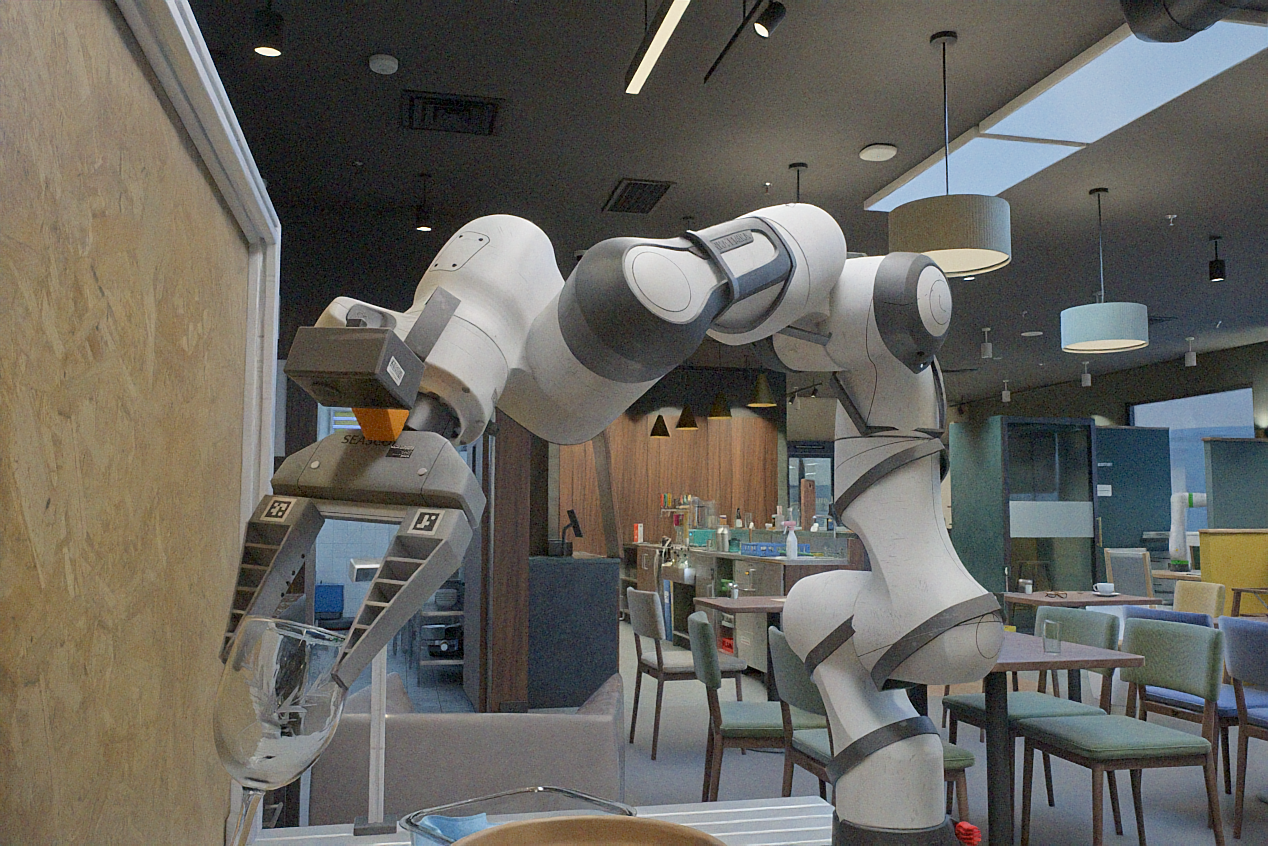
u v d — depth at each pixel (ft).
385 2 12.262
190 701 3.856
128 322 2.888
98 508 2.640
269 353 5.019
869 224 21.451
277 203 20.030
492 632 20.301
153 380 3.188
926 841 3.385
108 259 2.683
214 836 4.424
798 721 12.014
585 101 15.159
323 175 18.444
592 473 39.969
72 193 2.385
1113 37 12.937
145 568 3.137
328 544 37.643
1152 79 13.967
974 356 38.756
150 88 3.077
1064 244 22.984
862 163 17.779
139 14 2.761
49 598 2.287
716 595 27.675
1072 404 45.397
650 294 2.261
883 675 3.424
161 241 3.254
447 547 1.993
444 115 15.657
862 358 3.412
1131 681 12.465
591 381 2.375
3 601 2.022
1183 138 16.591
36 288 2.167
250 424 4.972
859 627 3.486
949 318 3.345
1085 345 19.247
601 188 19.144
